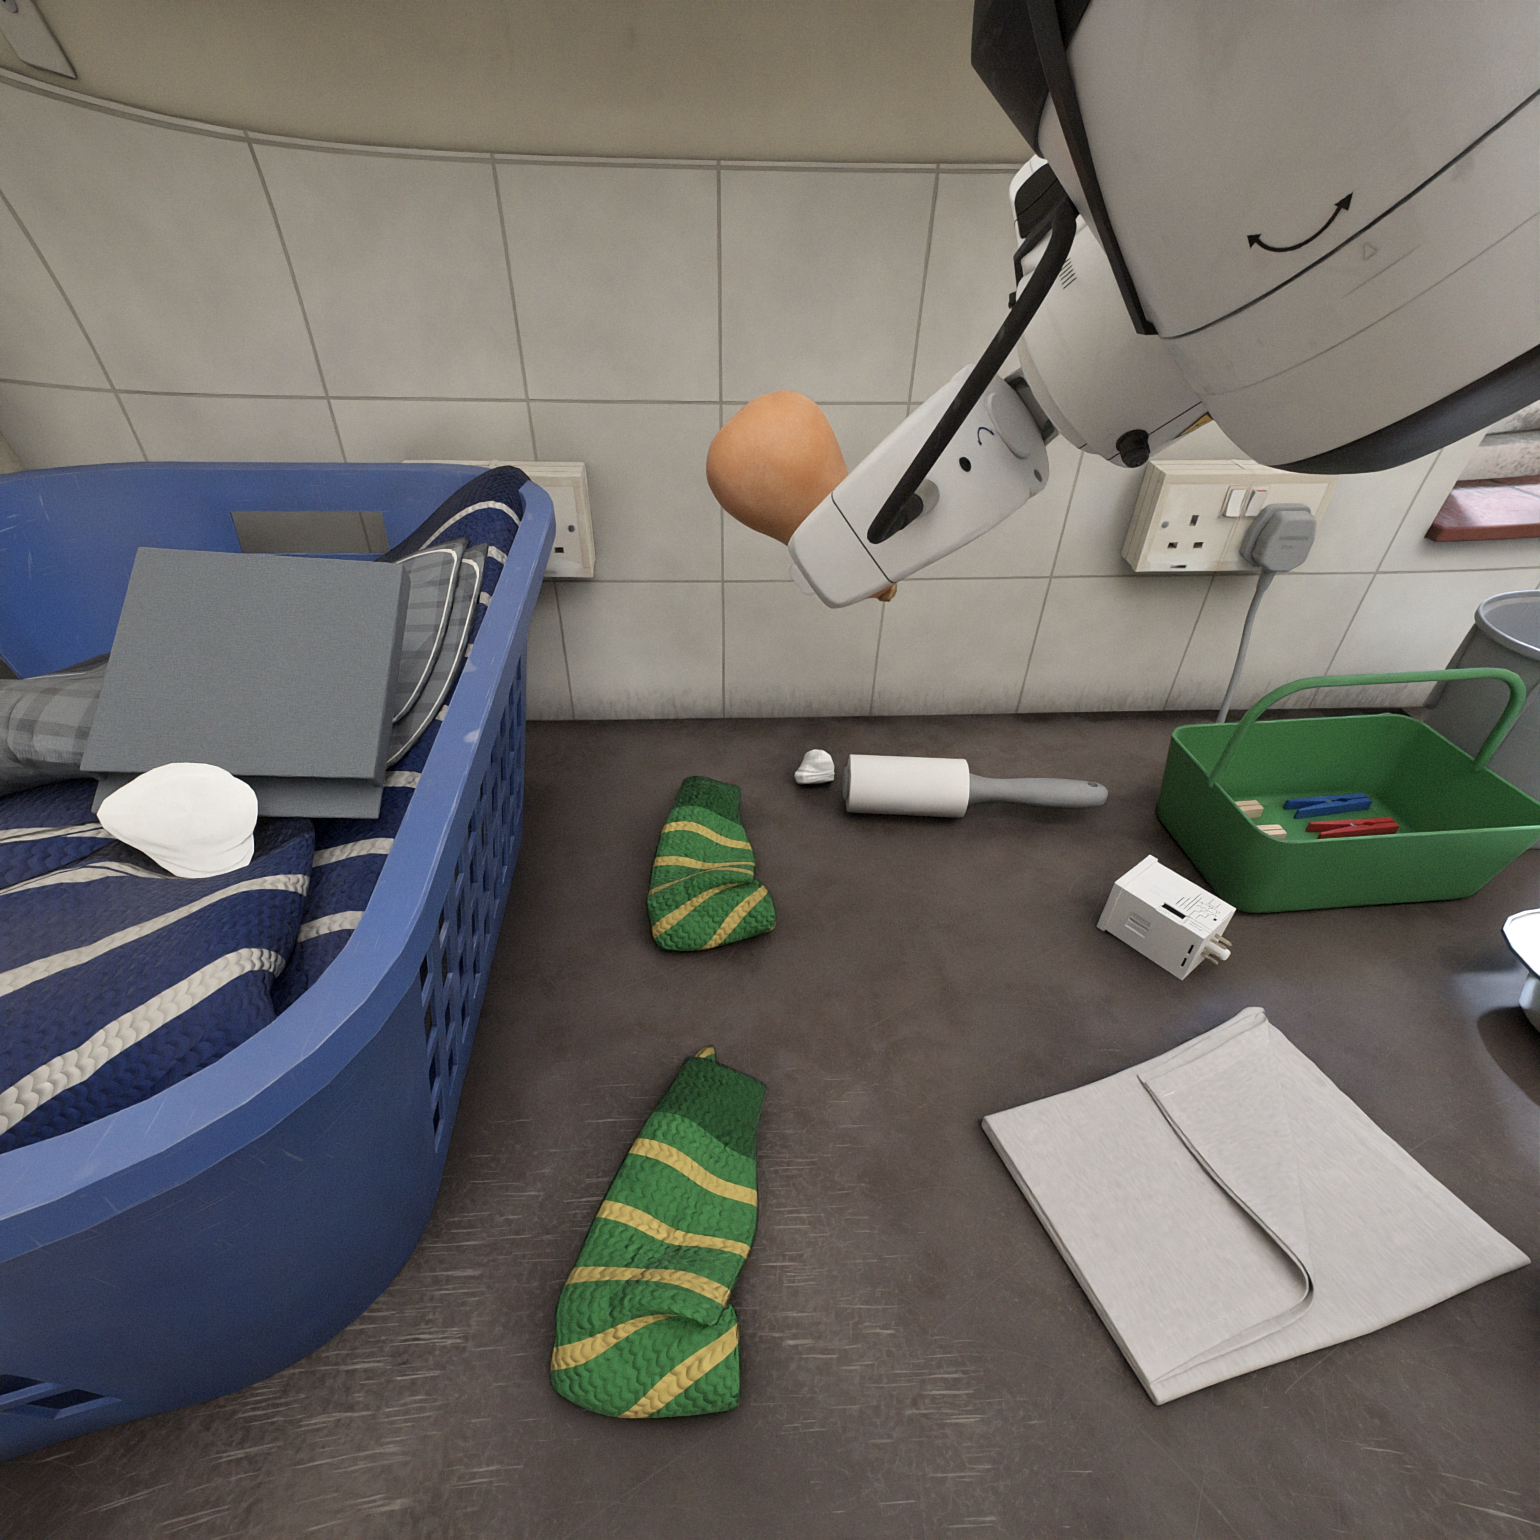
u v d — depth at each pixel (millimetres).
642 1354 406
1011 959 634
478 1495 390
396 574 432
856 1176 503
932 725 879
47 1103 302
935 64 583
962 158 613
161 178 600
